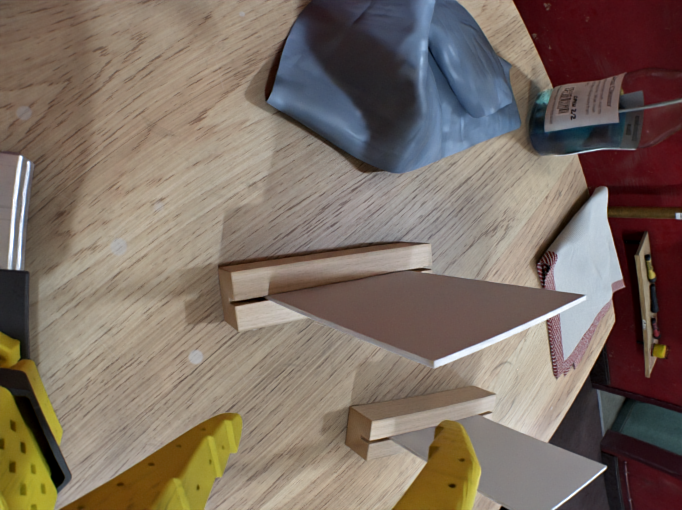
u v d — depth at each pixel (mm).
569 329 476
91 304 205
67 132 188
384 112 267
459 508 64
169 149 223
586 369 540
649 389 2096
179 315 234
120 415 215
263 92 250
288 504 283
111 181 206
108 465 210
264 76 249
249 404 262
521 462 246
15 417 96
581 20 1198
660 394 2039
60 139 186
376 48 245
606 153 1502
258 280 227
